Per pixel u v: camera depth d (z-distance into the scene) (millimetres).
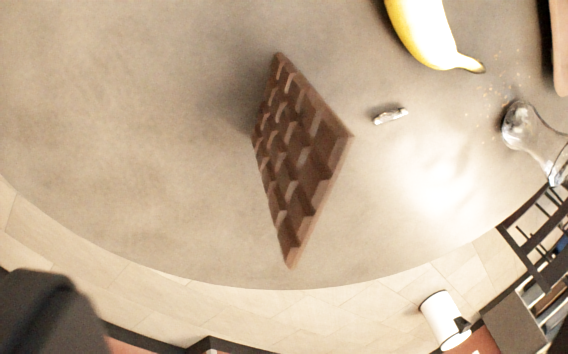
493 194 359
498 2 204
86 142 204
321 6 189
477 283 2393
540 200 1894
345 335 2237
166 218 263
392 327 2395
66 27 153
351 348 2461
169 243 281
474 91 256
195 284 1476
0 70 149
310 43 204
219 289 1536
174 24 175
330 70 219
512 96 270
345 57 215
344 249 342
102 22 160
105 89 187
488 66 242
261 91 217
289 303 1752
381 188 300
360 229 328
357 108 242
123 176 229
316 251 332
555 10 192
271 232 300
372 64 222
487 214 383
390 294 1993
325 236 321
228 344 1866
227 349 1825
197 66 196
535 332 2268
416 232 358
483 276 2342
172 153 229
